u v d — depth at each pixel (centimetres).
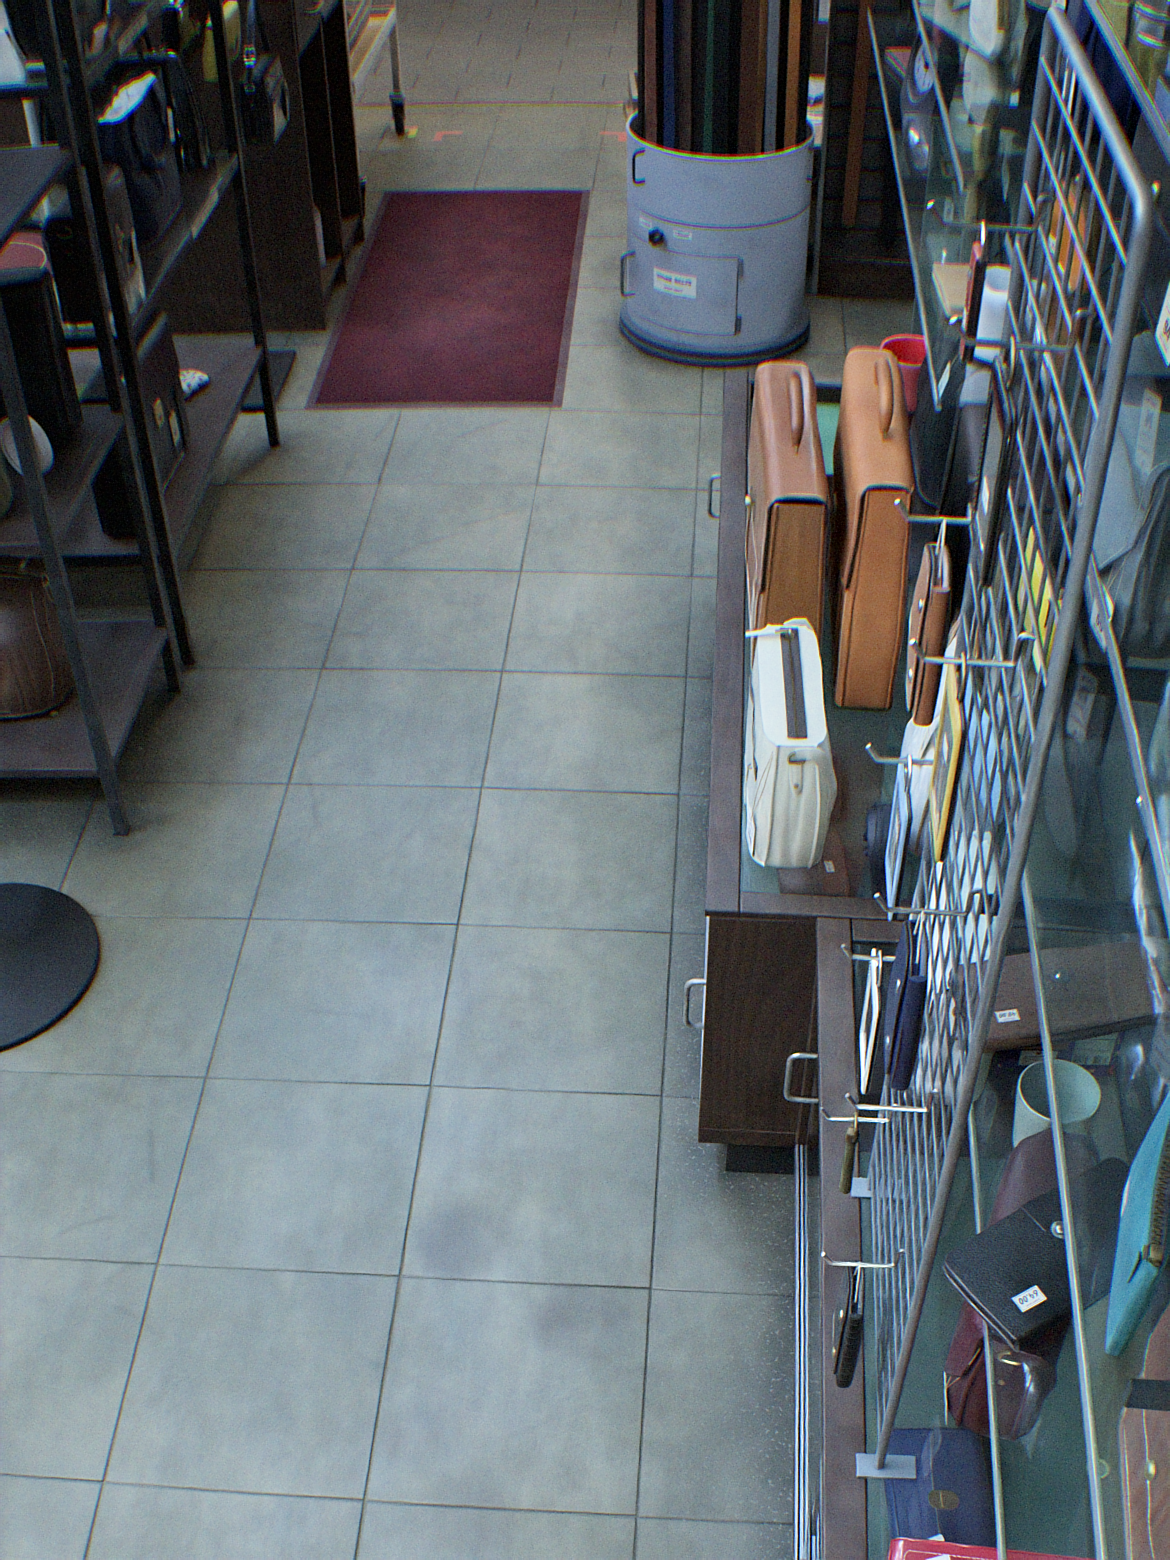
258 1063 255.8
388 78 512.9
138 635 297.5
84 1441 218.6
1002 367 87.2
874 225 391.4
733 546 249.5
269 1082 253.7
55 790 294.1
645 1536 210.7
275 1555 209.3
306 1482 215.2
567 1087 252.5
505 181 454.0
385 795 291.3
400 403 373.1
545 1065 255.0
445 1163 244.5
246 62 314.2
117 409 264.5
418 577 330.6
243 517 345.7
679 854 281.8
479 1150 245.8
